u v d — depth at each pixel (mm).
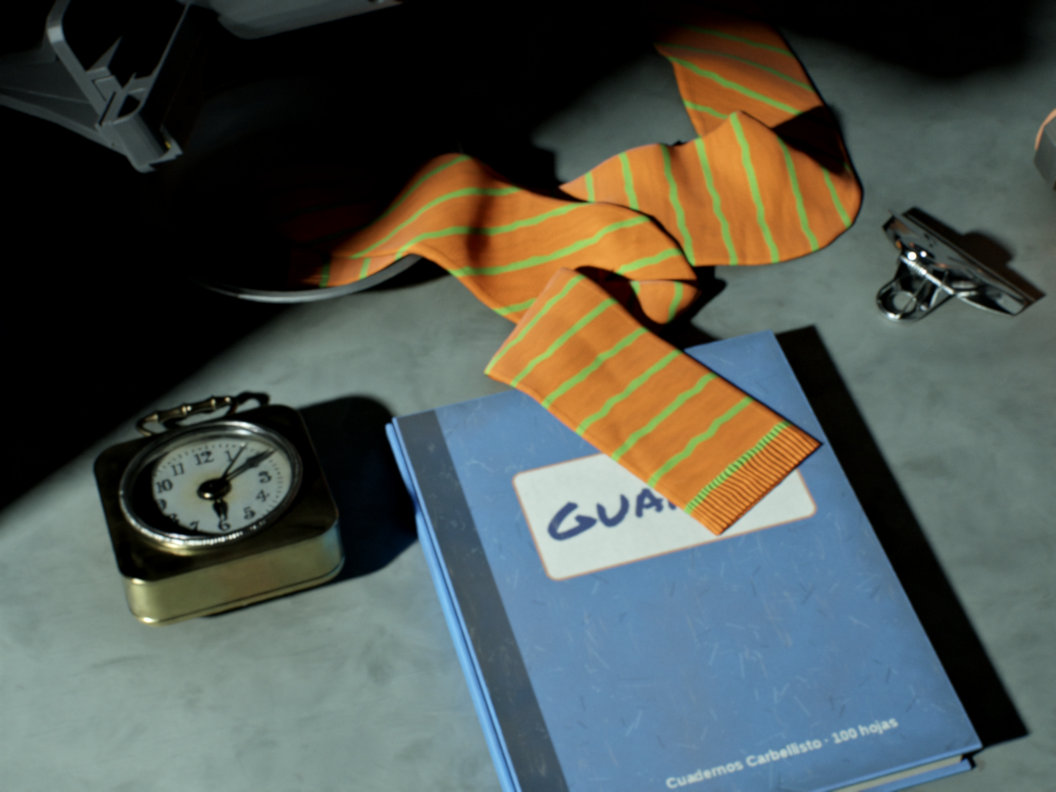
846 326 888
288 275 904
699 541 795
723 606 776
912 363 874
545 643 766
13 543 821
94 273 918
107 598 803
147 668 782
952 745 735
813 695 749
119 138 618
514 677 757
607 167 926
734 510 802
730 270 911
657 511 805
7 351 876
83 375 879
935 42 1009
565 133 971
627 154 925
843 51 1006
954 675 773
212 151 956
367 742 759
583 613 775
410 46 1015
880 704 746
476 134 972
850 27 1018
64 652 787
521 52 1010
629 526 801
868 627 768
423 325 894
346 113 968
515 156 962
